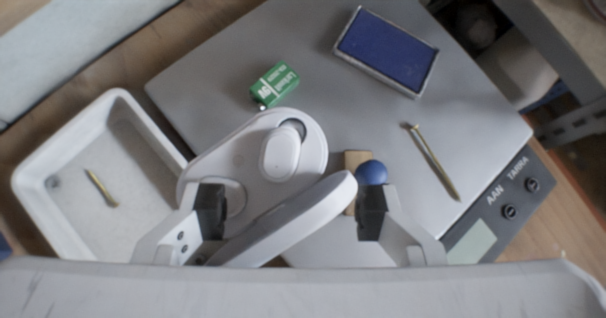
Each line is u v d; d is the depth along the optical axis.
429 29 0.413
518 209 0.393
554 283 0.106
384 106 0.386
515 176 0.400
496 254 0.379
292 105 0.373
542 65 0.561
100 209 0.366
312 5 0.400
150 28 0.416
